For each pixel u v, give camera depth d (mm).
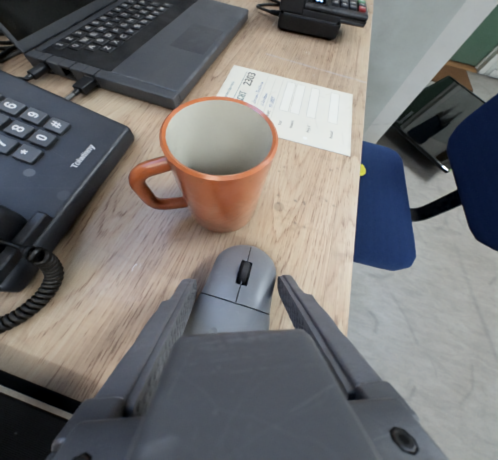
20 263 150
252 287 142
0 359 141
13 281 147
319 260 193
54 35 291
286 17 382
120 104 267
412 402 751
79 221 190
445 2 707
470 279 992
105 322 156
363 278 948
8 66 283
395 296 923
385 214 538
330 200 226
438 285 964
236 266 153
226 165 206
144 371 70
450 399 765
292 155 252
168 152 118
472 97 1502
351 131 283
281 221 209
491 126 443
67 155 188
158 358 78
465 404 762
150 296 167
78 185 182
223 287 141
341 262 194
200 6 379
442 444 704
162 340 86
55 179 177
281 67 343
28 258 133
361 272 960
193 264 181
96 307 160
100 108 261
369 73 947
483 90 1838
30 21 266
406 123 1277
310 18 382
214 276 150
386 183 589
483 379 804
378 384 62
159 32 323
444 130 1301
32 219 152
